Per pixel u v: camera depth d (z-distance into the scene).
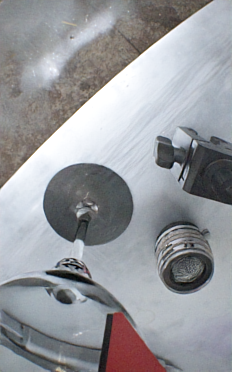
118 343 0.068
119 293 0.303
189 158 0.196
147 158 0.251
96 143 0.247
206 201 0.263
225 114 0.235
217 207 0.265
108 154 0.250
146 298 0.304
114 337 0.072
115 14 0.981
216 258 0.285
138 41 1.019
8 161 1.201
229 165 0.179
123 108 0.236
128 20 0.989
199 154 0.183
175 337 0.328
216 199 0.192
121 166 0.254
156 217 0.270
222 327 0.322
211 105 0.233
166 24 0.989
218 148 0.191
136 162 0.252
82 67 1.061
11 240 0.283
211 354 0.343
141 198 0.264
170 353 0.340
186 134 0.206
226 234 0.275
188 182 0.190
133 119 0.239
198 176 0.186
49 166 0.255
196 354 0.342
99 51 1.038
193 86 0.228
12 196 0.266
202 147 0.181
